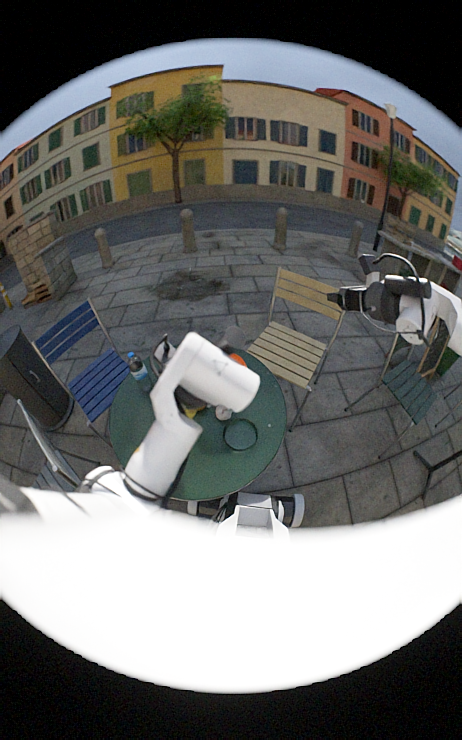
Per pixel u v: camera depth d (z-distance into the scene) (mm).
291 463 1227
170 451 268
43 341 865
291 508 873
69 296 2713
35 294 2574
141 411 672
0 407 1350
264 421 653
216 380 287
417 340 278
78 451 1216
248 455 584
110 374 1123
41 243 2267
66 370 1710
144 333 2006
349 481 1108
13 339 823
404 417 1362
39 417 1160
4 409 1344
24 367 933
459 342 205
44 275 2253
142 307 2303
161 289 2547
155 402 263
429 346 268
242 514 497
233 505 545
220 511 538
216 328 2027
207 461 572
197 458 577
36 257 1963
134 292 2548
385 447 1225
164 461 265
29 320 2409
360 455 1215
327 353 1277
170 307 2273
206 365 282
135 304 2355
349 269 3093
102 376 1113
